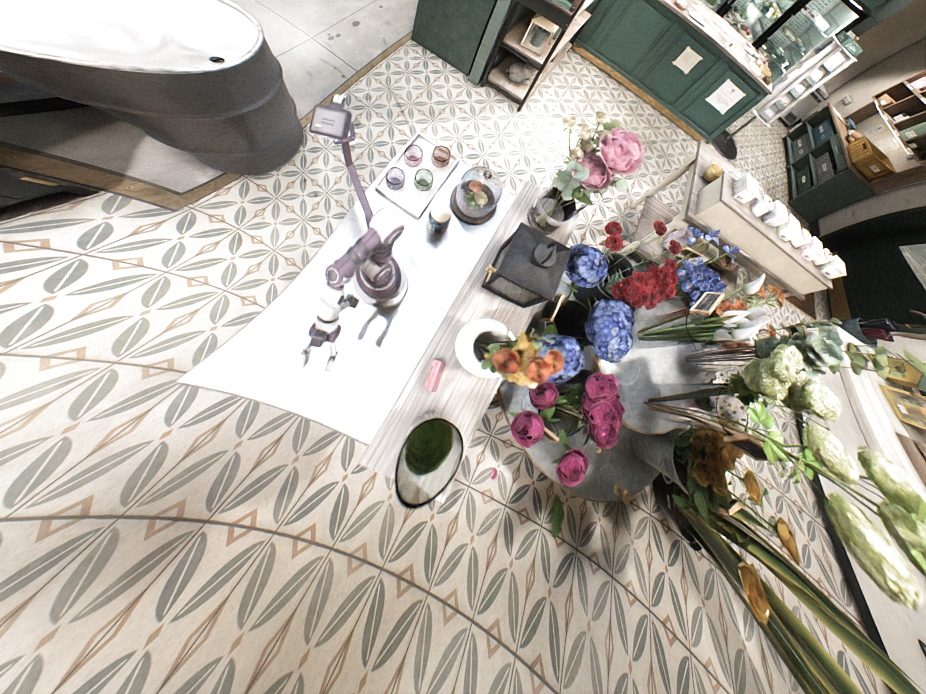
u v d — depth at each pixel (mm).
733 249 1460
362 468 1114
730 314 803
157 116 1009
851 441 1852
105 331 1082
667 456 1104
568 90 2771
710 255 1989
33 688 909
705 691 1321
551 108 2589
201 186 1317
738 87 2659
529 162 2263
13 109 1291
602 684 1196
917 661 1593
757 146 3811
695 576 1430
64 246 1146
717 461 947
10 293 1086
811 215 3511
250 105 1121
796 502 1818
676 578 1394
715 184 1539
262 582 993
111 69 875
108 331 1083
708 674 1341
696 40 2546
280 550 1013
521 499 1259
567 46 2903
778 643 1101
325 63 1910
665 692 1266
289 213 1419
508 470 1289
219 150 1215
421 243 1015
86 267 1133
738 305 1317
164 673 937
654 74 2924
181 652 947
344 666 1003
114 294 1117
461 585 1113
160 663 939
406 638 1047
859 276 2894
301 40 1900
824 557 1754
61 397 1024
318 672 989
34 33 872
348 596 1028
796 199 3460
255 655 969
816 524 1816
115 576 953
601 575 1279
